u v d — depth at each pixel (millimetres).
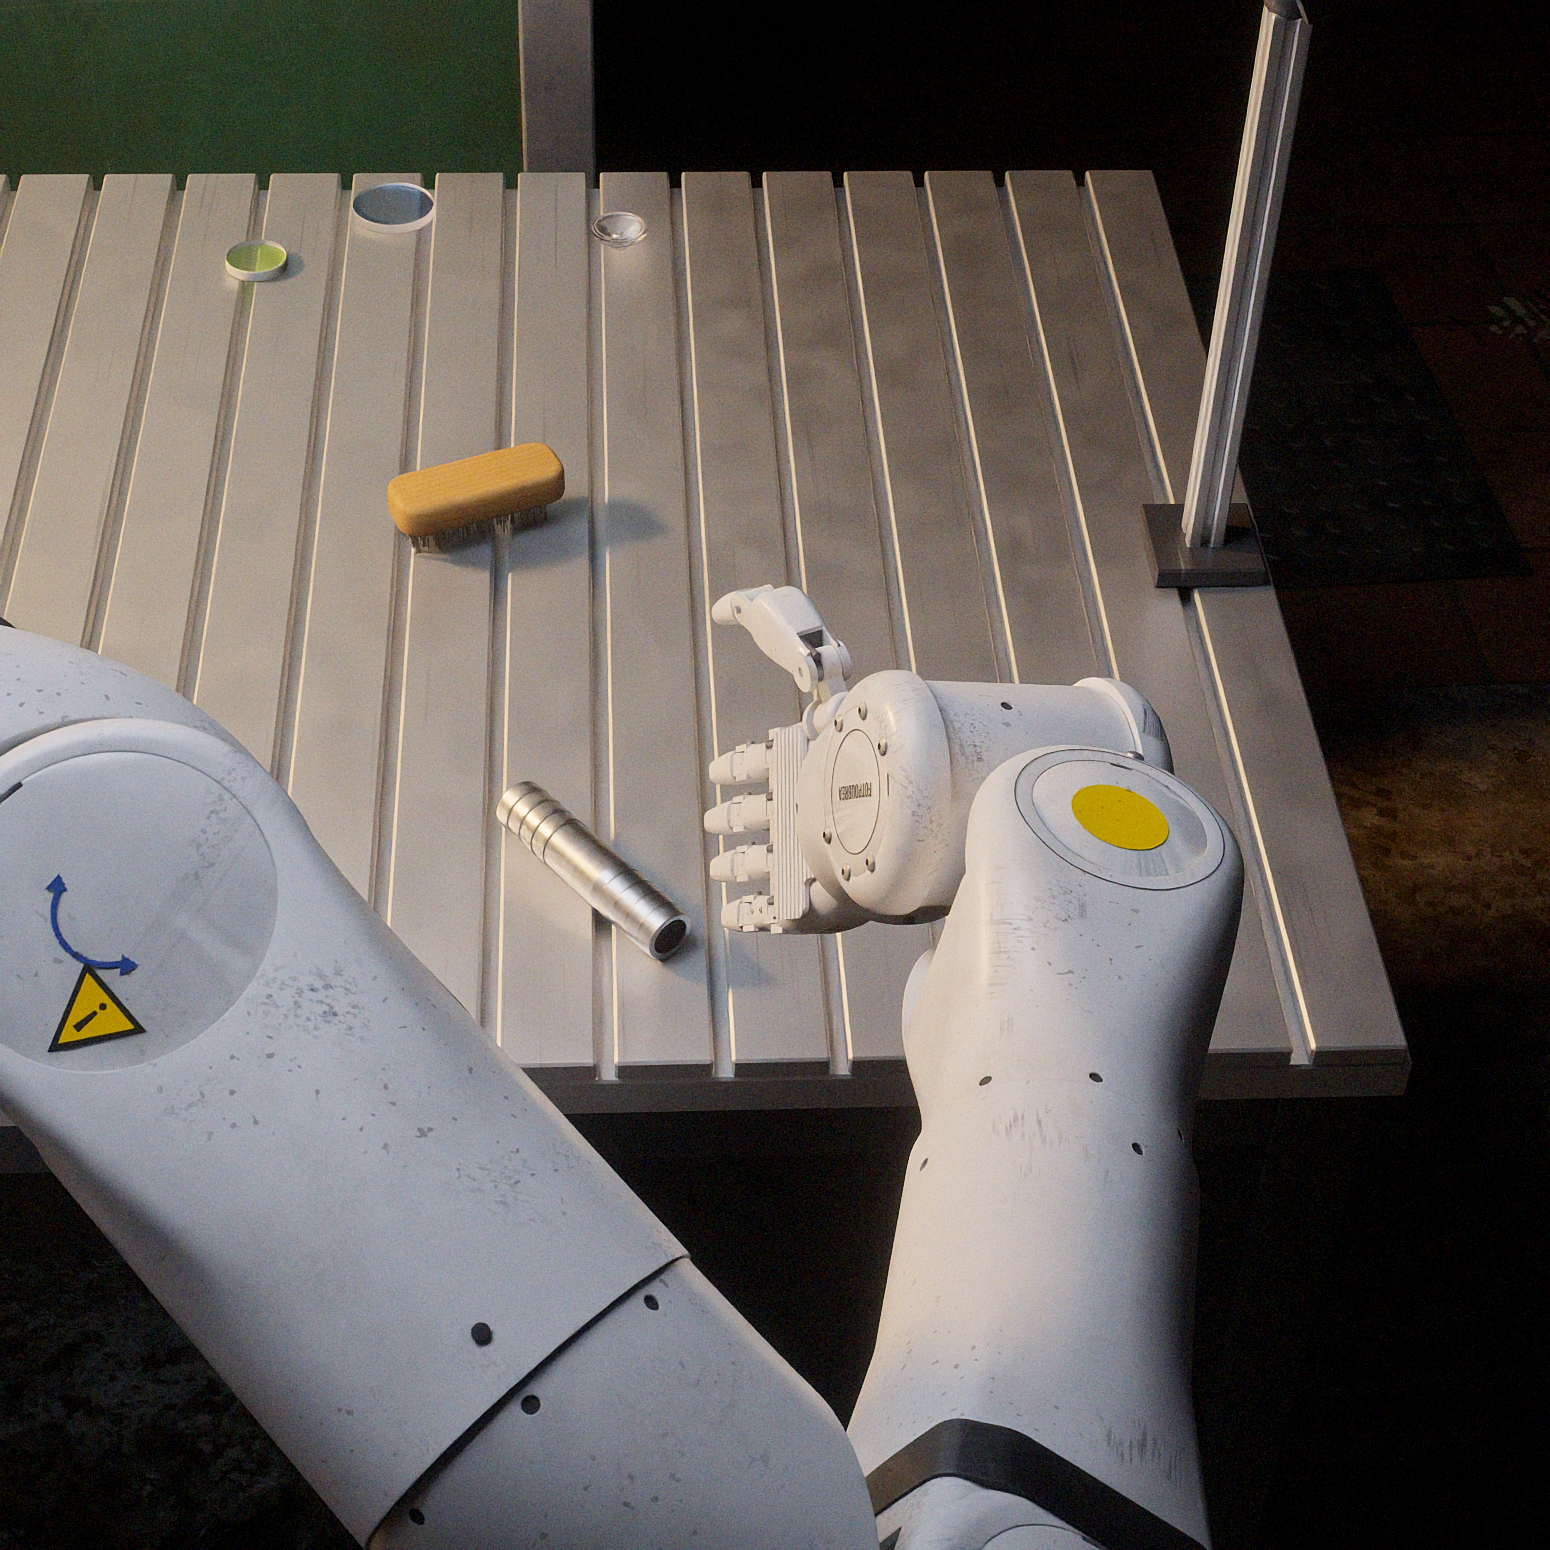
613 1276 592
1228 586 1516
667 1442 578
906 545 1535
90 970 620
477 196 1786
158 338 1662
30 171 1933
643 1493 574
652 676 1449
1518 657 2688
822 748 936
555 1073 1258
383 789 1399
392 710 1443
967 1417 637
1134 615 1496
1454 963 2389
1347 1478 2012
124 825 631
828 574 1514
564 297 1704
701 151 3332
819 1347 2083
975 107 3427
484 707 1428
